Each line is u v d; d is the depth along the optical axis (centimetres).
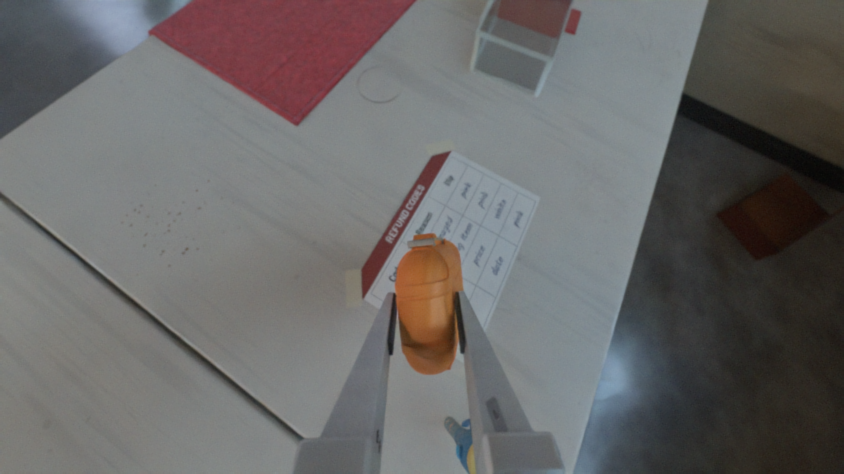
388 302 15.5
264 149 36.5
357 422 10.0
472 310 14.9
